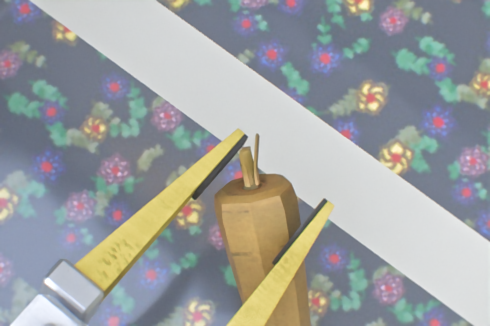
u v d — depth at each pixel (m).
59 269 0.505
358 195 0.679
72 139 0.684
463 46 0.693
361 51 0.692
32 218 0.677
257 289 0.525
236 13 0.696
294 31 0.694
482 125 0.686
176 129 0.685
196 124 0.686
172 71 0.690
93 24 0.695
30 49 0.693
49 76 0.690
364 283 0.672
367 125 0.686
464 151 0.683
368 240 0.675
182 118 0.686
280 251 0.537
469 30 0.694
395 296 0.671
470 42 0.693
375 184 0.680
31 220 0.677
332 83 0.689
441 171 0.682
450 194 0.680
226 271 0.673
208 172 0.541
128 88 0.689
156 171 0.682
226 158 0.547
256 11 0.696
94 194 0.679
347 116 0.686
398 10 0.696
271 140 0.684
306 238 0.540
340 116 0.686
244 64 0.691
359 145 0.684
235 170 0.682
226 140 0.549
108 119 0.686
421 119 0.686
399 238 0.675
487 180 0.681
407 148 0.684
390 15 0.696
